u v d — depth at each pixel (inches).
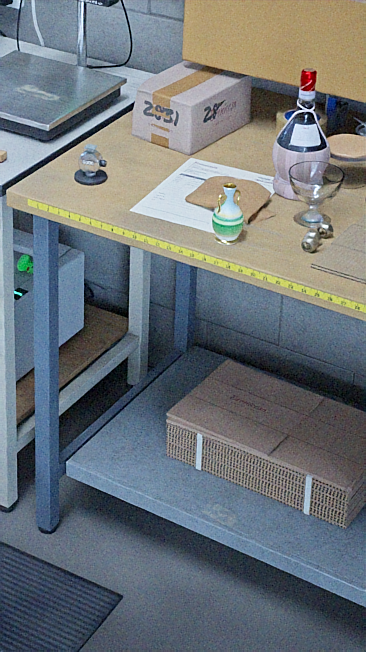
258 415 129.92
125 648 120.30
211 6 122.58
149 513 135.16
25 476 140.12
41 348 123.92
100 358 145.13
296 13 118.15
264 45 121.00
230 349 149.19
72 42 146.09
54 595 125.24
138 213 112.67
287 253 106.85
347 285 102.71
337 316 139.95
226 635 121.54
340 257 105.68
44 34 147.80
